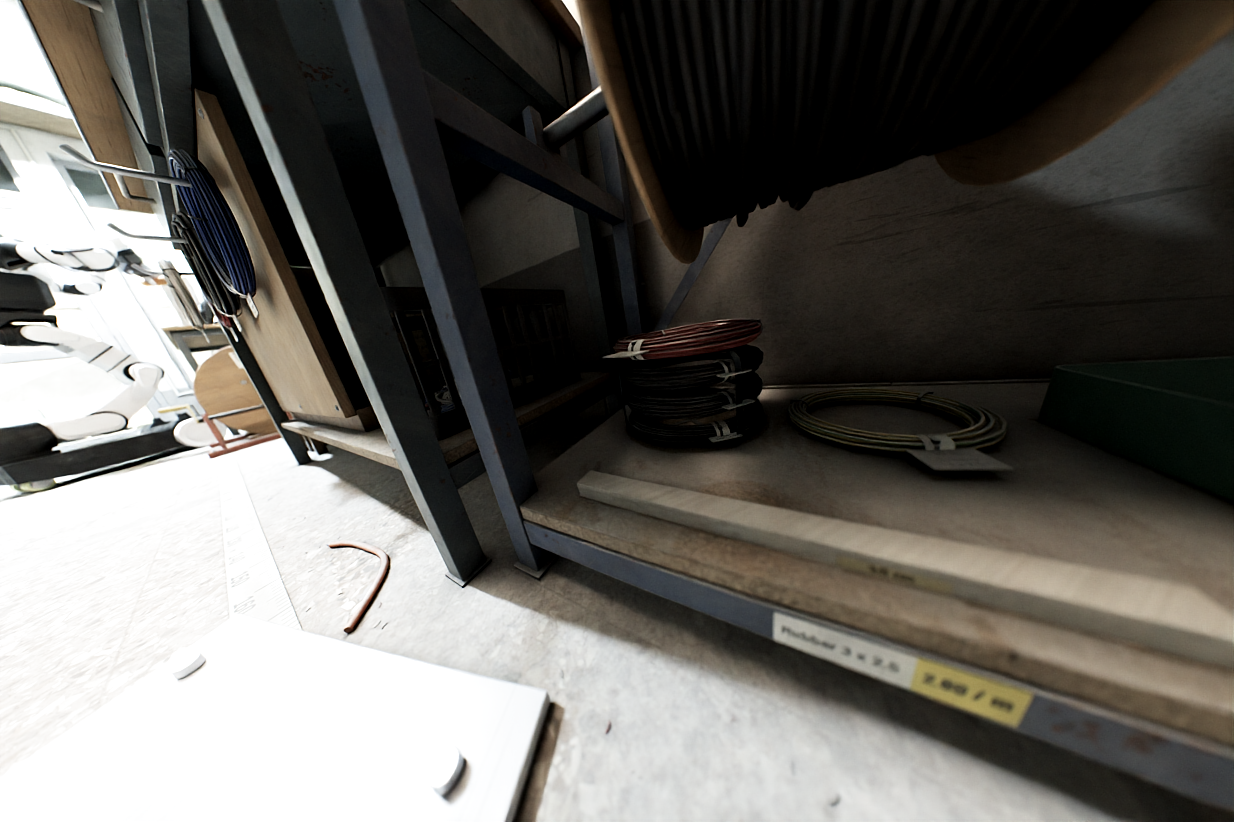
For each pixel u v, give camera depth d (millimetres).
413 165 194
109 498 901
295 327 427
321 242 208
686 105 178
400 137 186
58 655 297
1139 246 283
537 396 494
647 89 175
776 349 506
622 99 169
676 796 145
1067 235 305
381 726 185
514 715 181
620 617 248
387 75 178
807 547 168
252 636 270
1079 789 122
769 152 198
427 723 183
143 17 255
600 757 164
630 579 226
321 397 493
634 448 370
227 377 1367
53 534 665
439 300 227
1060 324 329
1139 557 132
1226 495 148
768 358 518
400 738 177
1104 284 303
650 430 367
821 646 154
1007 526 163
